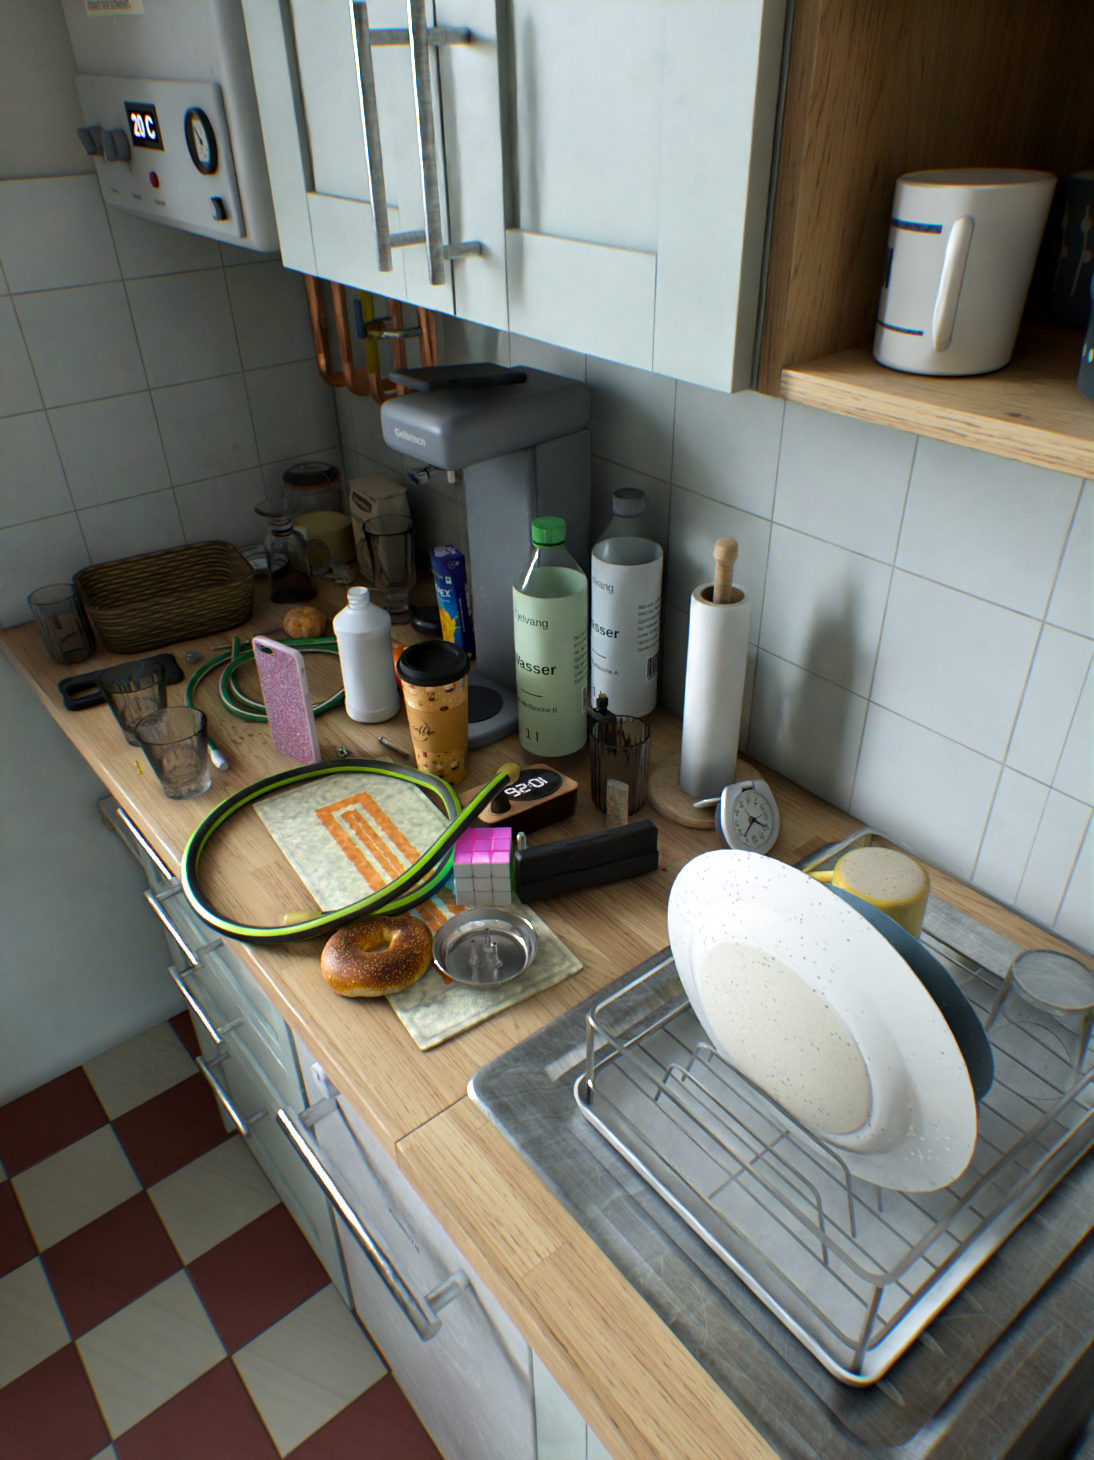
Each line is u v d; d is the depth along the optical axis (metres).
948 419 0.552
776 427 1.037
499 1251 0.750
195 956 1.259
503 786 1.107
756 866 0.676
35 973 1.870
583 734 1.225
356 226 0.897
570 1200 0.776
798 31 0.541
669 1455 0.643
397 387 1.418
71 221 1.402
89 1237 1.731
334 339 1.678
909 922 0.861
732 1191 0.783
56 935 1.863
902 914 0.853
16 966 1.840
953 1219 0.649
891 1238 0.751
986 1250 0.738
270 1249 1.703
